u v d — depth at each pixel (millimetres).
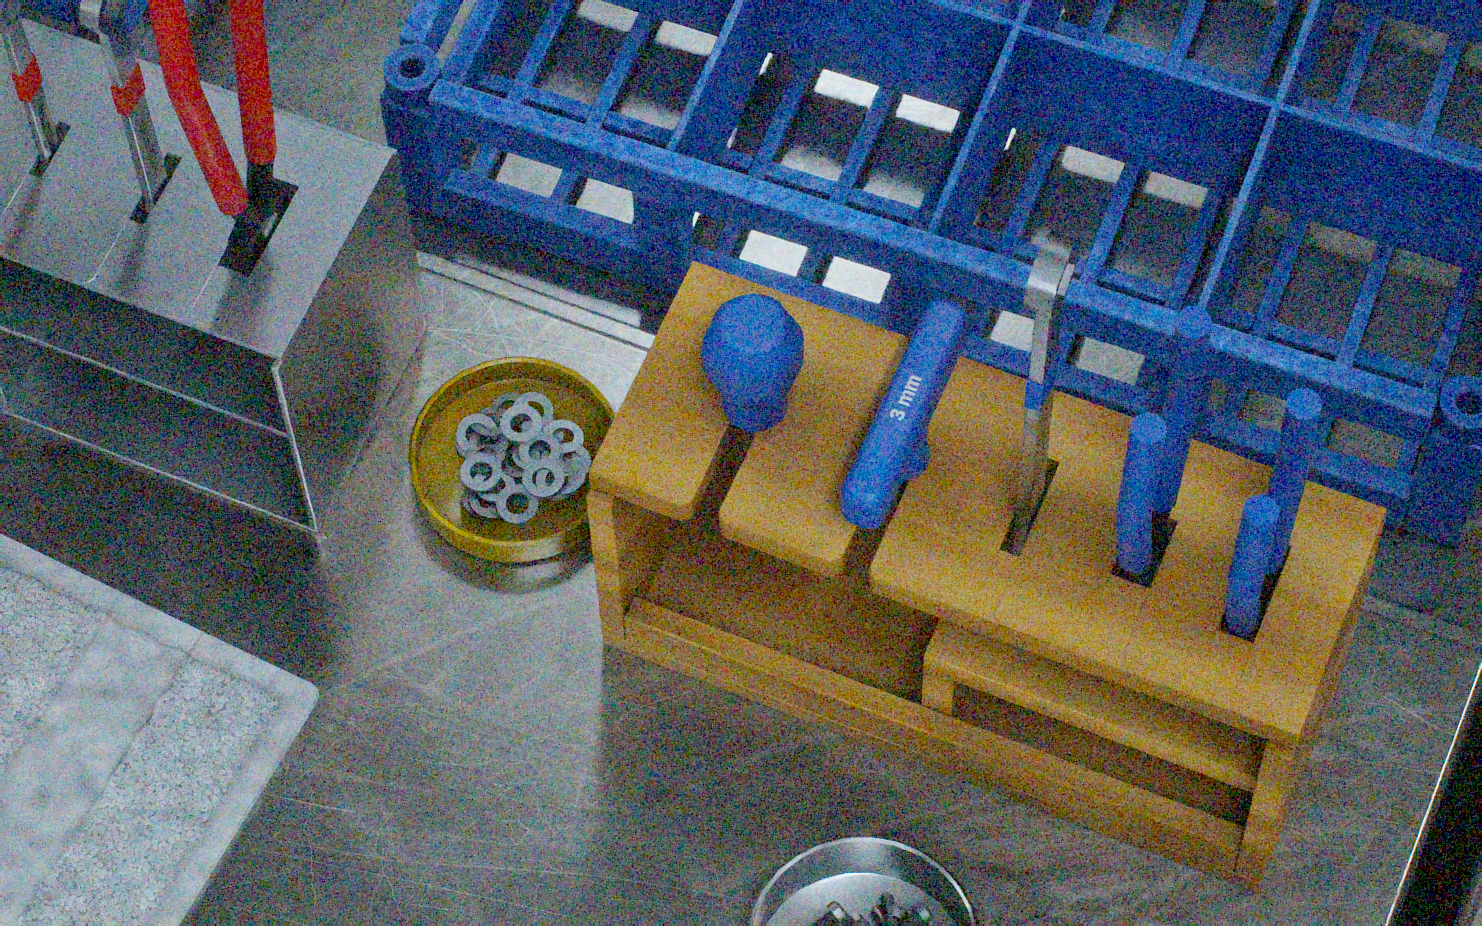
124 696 1427
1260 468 1322
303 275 1367
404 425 1484
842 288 1719
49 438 1485
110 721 1422
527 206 1708
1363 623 1436
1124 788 1373
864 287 1719
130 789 1409
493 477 1458
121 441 1480
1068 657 1296
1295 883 1387
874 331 1351
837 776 1411
